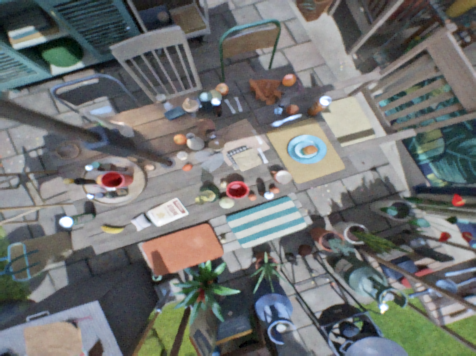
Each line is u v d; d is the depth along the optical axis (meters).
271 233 1.040
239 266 1.491
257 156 0.812
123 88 0.911
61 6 1.091
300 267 1.490
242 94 0.861
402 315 1.457
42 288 1.475
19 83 1.514
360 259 1.496
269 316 1.149
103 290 1.095
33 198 1.229
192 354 1.428
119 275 1.283
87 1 1.108
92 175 0.793
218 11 1.709
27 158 1.576
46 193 1.548
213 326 1.246
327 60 1.661
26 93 1.633
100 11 1.178
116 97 1.629
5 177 1.561
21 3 1.240
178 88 1.636
